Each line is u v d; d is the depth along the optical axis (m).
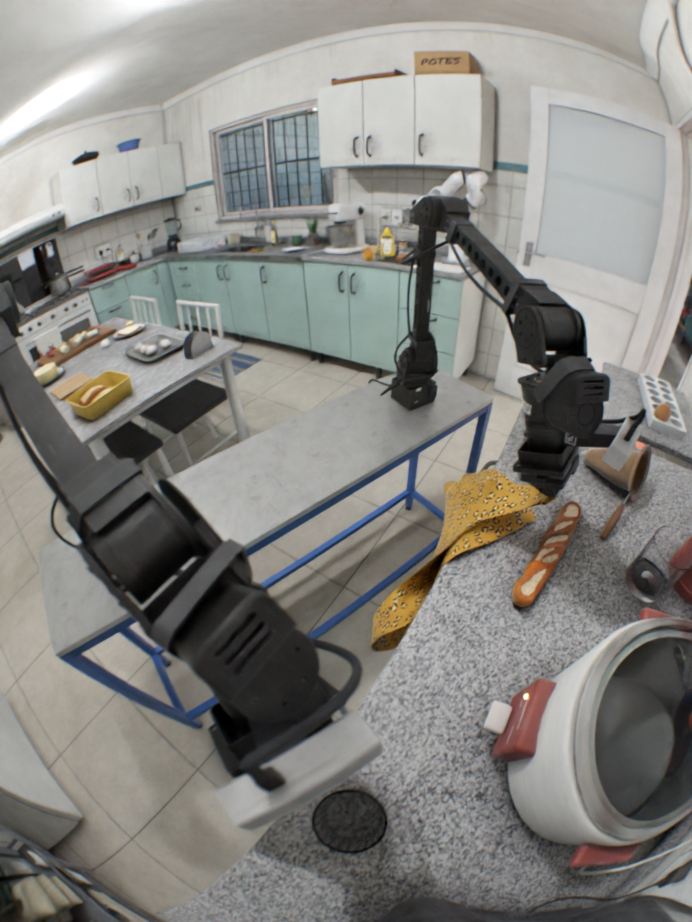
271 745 0.127
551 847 0.226
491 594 0.497
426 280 0.777
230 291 2.864
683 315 3.721
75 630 0.533
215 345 1.433
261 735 0.176
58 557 0.652
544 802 0.209
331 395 2.522
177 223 3.348
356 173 2.179
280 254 2.400
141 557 0.190
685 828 0.110
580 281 1.753
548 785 0.209
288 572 1.359
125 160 2.243
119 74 1.009
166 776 0.860
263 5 0.650
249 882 0.210
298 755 0.153
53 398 1.207
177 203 3.158
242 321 3.015
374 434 0.949
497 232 1.994
